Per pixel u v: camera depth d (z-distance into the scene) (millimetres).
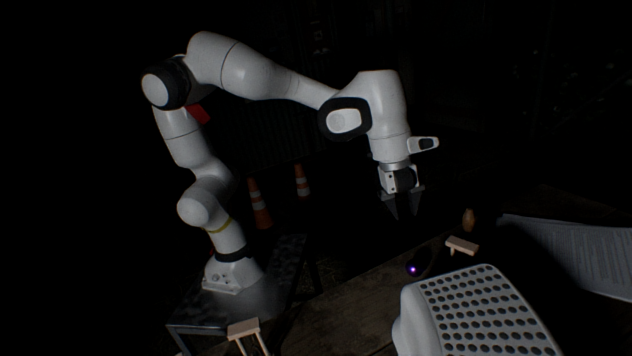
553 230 737
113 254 2586
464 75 3152
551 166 2455
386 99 549
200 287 1029
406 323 539
